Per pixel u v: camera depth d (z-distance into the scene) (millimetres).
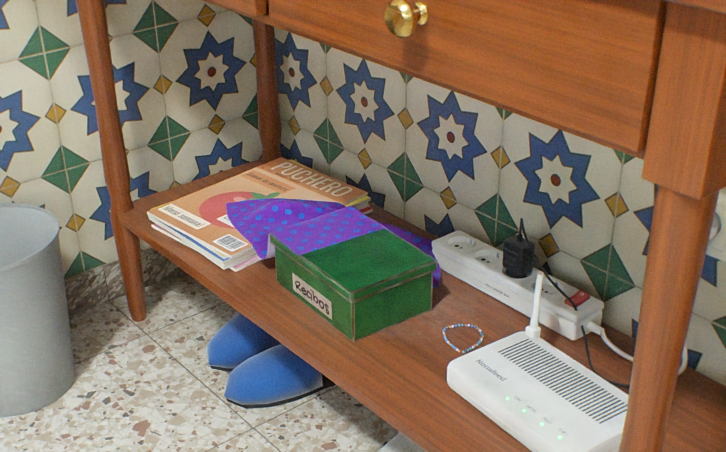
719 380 1201
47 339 1475
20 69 1523
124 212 1610
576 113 742
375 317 1266
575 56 724
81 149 1643
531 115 801
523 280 1304
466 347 1245
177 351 1645
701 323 1194
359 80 1574
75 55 1569
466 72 822
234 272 1430
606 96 714
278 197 1571
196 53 1705
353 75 1582
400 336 1272
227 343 1583
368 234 1346
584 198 1276
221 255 1427
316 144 1736
